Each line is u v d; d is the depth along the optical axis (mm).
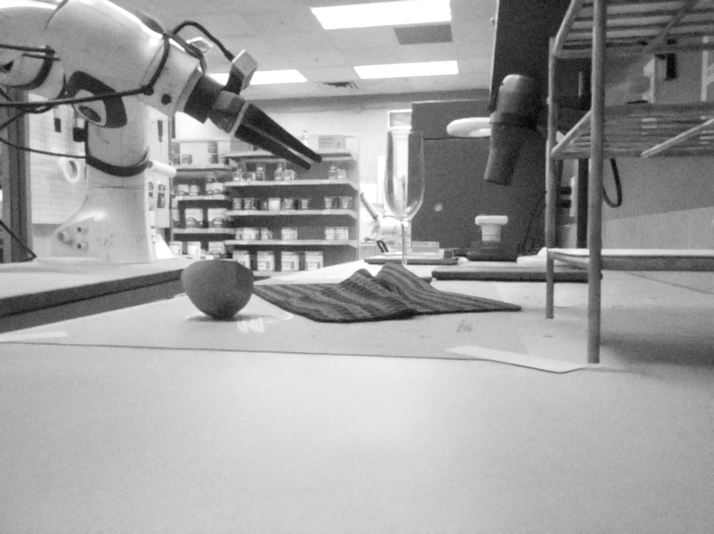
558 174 1421
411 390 265
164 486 163
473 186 1965
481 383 278
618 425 216
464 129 1417
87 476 170
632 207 1153
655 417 226
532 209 1933
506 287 802
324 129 8524
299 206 6206
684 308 569
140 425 216
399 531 139
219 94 793
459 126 1414
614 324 465
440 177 1985
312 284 804
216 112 789
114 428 213
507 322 470
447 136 1975
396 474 172
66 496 158
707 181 779
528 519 145
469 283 861
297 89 8123
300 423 218
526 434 206
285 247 6255
